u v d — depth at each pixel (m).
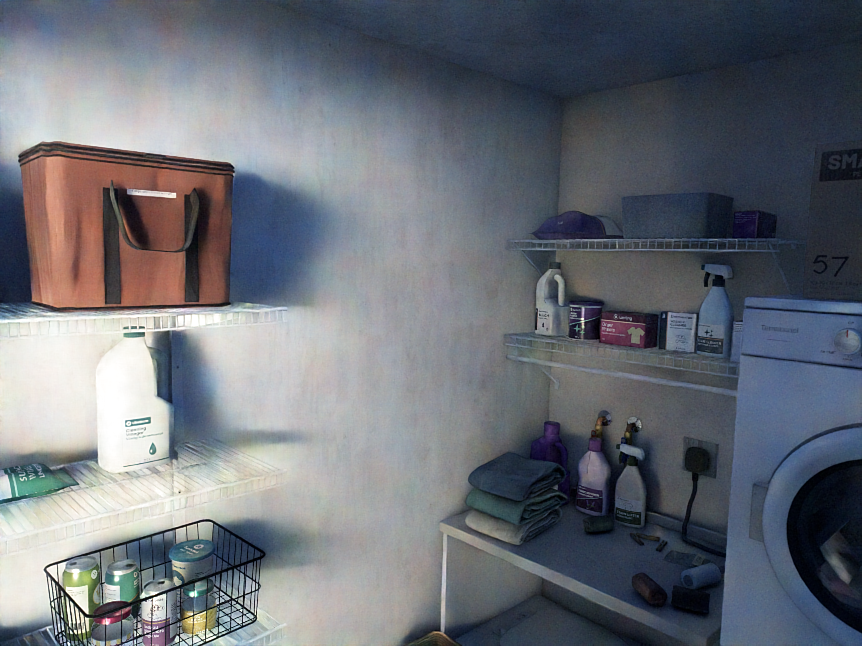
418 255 2.027
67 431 1.377
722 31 1.729
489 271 2.267
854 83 1.796
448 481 2.221
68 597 1.205
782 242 1.805
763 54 1.910
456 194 2.119
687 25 1.690
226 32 1.536
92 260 1.121
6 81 1.248
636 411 2.321
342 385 1.869
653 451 2.283
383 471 2.009
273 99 1.635
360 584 1.987
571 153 2.454
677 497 2.229
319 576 1.875
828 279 1.352
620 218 2.323
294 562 1.810
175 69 1.463
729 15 1.618
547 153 2.433
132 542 1.494
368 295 1.904
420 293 2.048
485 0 1.555
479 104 2.154
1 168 1.255
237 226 1.600
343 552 1.929
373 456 1.975
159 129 1.450
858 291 1.318
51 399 1.351
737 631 1.438
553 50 1.911
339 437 1.879
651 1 1.540
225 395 1.619
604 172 2.359
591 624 2.302
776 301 1.339
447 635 2.236
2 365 1.285
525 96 2.314
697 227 1.870
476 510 2.148
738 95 2.014
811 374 1.302
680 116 2.147
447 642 2.156
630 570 1.866
